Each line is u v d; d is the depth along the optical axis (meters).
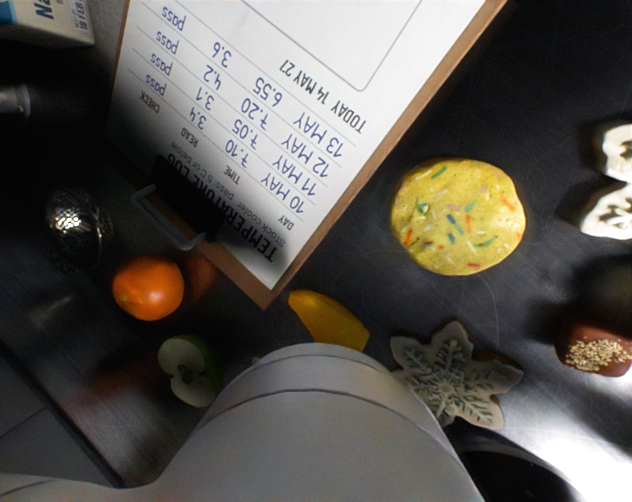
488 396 0.195
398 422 0.058
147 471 0.279
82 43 0.246
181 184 0.246
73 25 0.235
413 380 0.214
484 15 0.143
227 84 0.207
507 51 0.146
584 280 0.161
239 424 0.056
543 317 0.175
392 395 0.069
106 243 0.304
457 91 0.159
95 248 0.323
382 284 0.211
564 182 0.152
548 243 0.163
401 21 0.155
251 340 0.283
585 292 0.163
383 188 0.190
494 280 0.180
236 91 0.206
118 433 0.285
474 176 0.158
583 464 0.191
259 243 0.238
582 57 0.137
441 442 0.063
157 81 0.231
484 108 0.156
